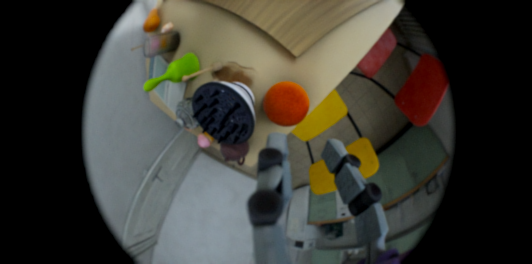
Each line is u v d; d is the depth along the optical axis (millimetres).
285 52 171
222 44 173
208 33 152
